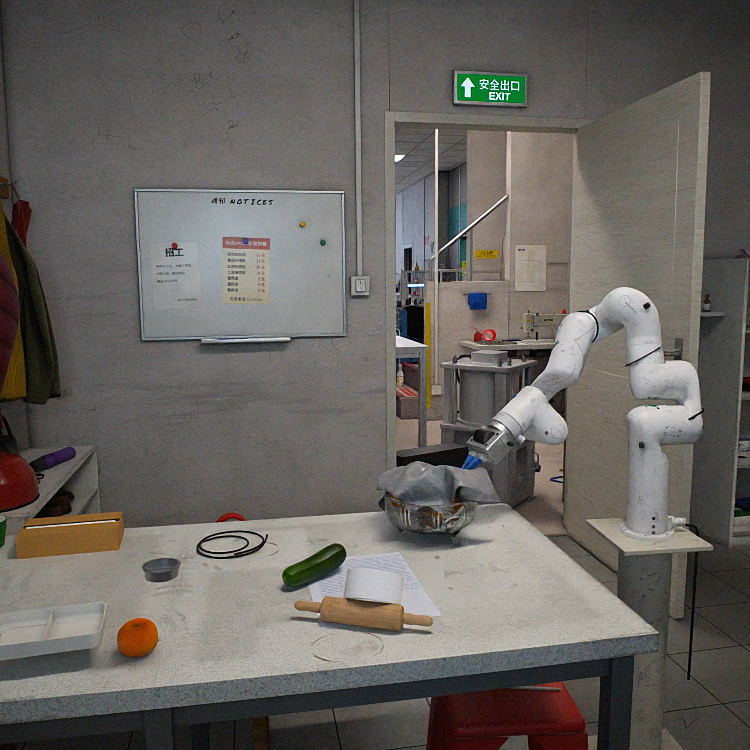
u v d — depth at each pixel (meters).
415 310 7.656
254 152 3.101
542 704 1.420
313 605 1.181
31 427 3.078
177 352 3.151
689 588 2.968
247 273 3.148
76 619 1.121
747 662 2.380
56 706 0.971
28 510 2.155
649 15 3.347
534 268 6.651
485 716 1.385
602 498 3.217
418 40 3.166
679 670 2.340
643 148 2.788
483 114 3.264
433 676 1.070
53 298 3.027
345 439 3.344
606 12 3.307
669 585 1.673
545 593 1.284
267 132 3.100
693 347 2.550
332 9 3.082
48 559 1.461
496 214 7.723
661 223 2.686
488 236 7.738
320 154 3.153
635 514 1.663
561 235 6.663
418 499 1.527
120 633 1.066
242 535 1.597
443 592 1.294
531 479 4.185
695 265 2.509
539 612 1.210
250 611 1.224
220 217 3.097
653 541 1.634
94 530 1.494
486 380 3.930
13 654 1.001
